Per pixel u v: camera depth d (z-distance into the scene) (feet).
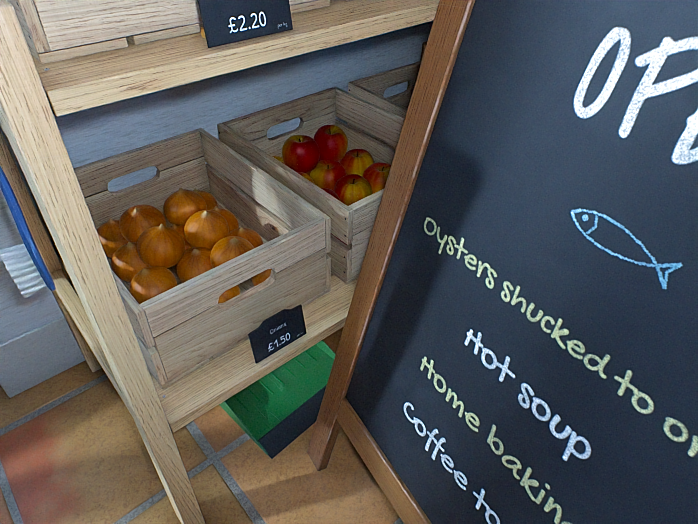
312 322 2.620
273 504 2.888
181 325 2.168
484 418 1.861
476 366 1.860
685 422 1.283
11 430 3.197
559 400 1.584
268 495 2.925
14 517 2.806
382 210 2.168
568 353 1.536
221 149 3.011
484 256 1.760
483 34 1.642
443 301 1.960
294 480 2.996
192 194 2.887
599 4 1.325
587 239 1.437
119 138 2.991
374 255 2.259
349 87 3.799
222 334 2.375
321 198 2.657
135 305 2.004
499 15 1.582
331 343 3.790
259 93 3.468
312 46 1.657
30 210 2.706
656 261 1.290
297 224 2.697
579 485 1.564
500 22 1.583
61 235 1.414
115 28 1.425
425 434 2.159
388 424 2.379
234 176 3.034
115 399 3.381
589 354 1.479
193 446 3.141
